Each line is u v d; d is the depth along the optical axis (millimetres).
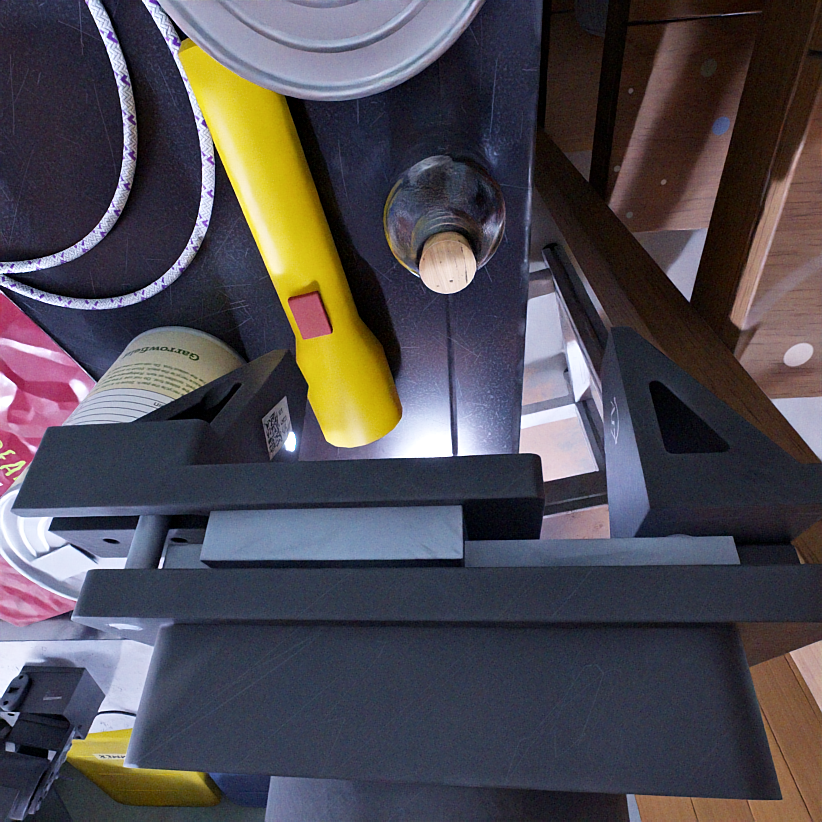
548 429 1382
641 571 70
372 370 249
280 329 274
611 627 70
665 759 62
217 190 233
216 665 75
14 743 715
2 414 310
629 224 569
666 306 369
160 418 110
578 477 602
